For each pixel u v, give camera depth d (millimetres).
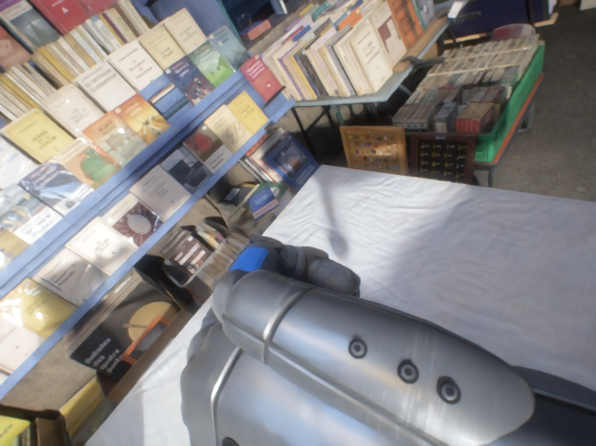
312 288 66
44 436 1049
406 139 1202
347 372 51
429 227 490
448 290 409
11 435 1051
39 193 898
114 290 1013
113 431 505
